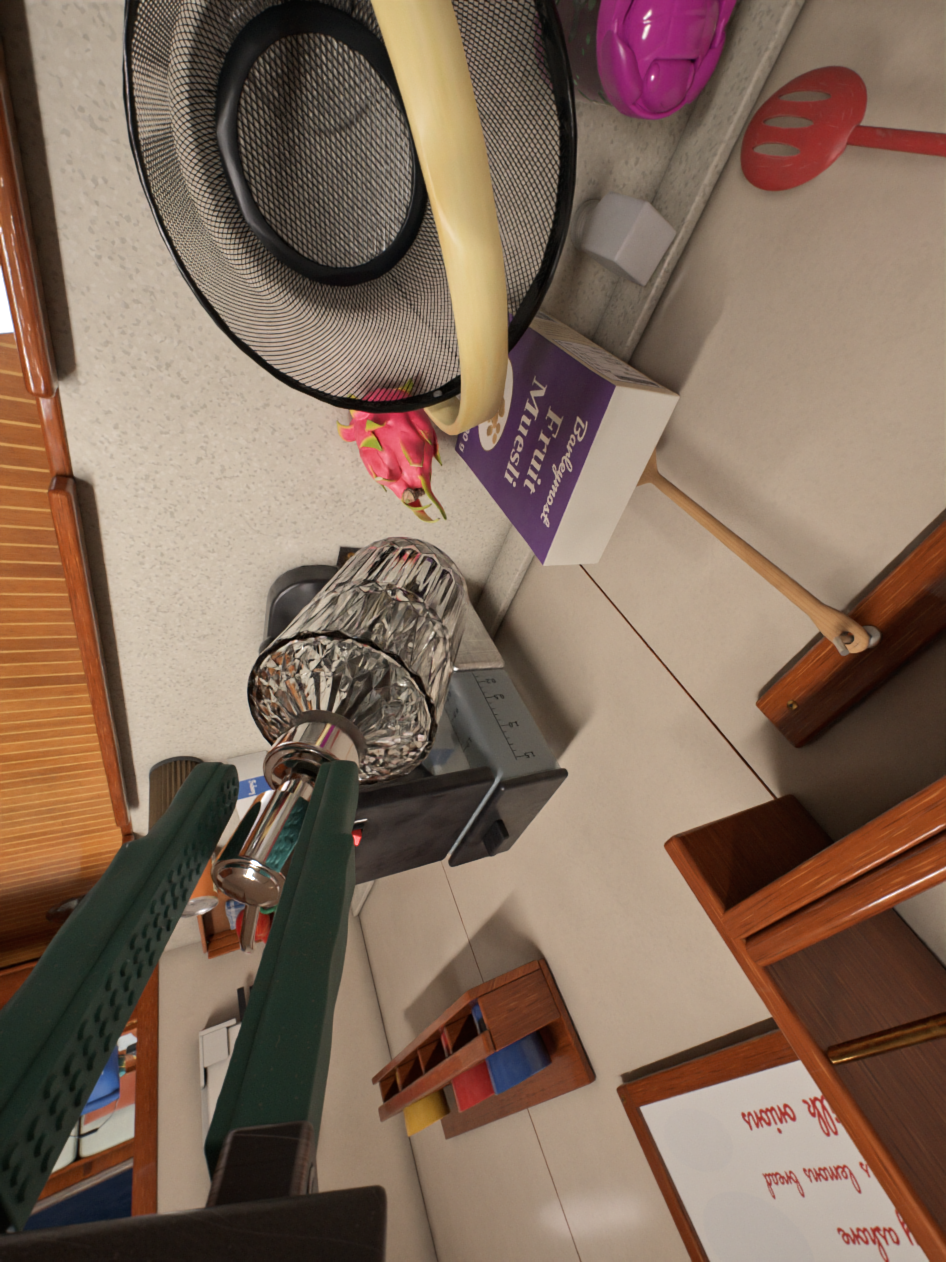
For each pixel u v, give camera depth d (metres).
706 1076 0.467
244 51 0.330
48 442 0.436
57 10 0.295
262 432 0.501
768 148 0.412
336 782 0.150
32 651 1.525
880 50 0.346
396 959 1.215
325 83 0.355
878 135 0.309
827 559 0.383
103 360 0.414
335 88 0.359
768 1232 0.428
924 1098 0.258
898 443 0.343
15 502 1.236
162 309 0.406
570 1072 0.640
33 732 1.733
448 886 0.959
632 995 0.564
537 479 0.453
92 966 0.095
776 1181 0.421
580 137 0.435
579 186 0.461
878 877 0.233
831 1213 0.385
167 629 0.616
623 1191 0.585
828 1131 0.385
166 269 0.390
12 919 2.452
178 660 0.655
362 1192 0.062
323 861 0.122
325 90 0.358
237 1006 1.237
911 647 0.329
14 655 1.511
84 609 0.521
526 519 0.476
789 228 0.400
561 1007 0.660
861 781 0.367
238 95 0.342
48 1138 0.079
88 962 0.095
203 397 0.460
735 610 0.447
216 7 0.312
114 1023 0.097
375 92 0.367
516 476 0.483
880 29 0.345
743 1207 0.447
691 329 0.478
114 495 0.488
